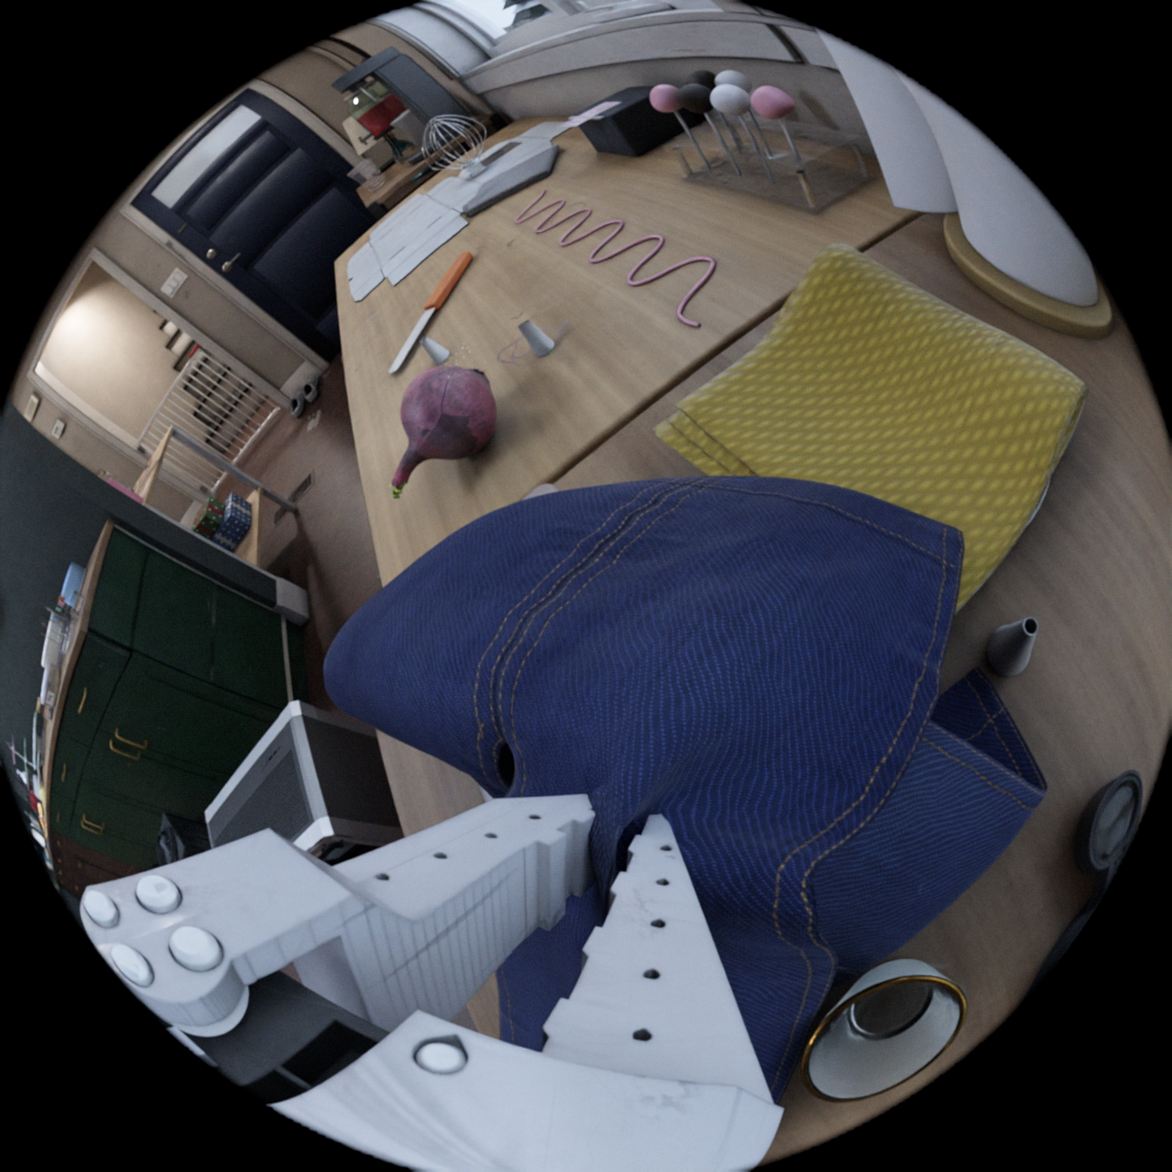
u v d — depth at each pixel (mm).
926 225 238
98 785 1336
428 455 388
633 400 354
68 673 991
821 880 130
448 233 713
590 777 97
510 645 135
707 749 95
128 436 2587
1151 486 122
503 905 72
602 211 504
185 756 1451
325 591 1879
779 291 330
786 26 201
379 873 63
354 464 2155
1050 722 135
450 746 146
